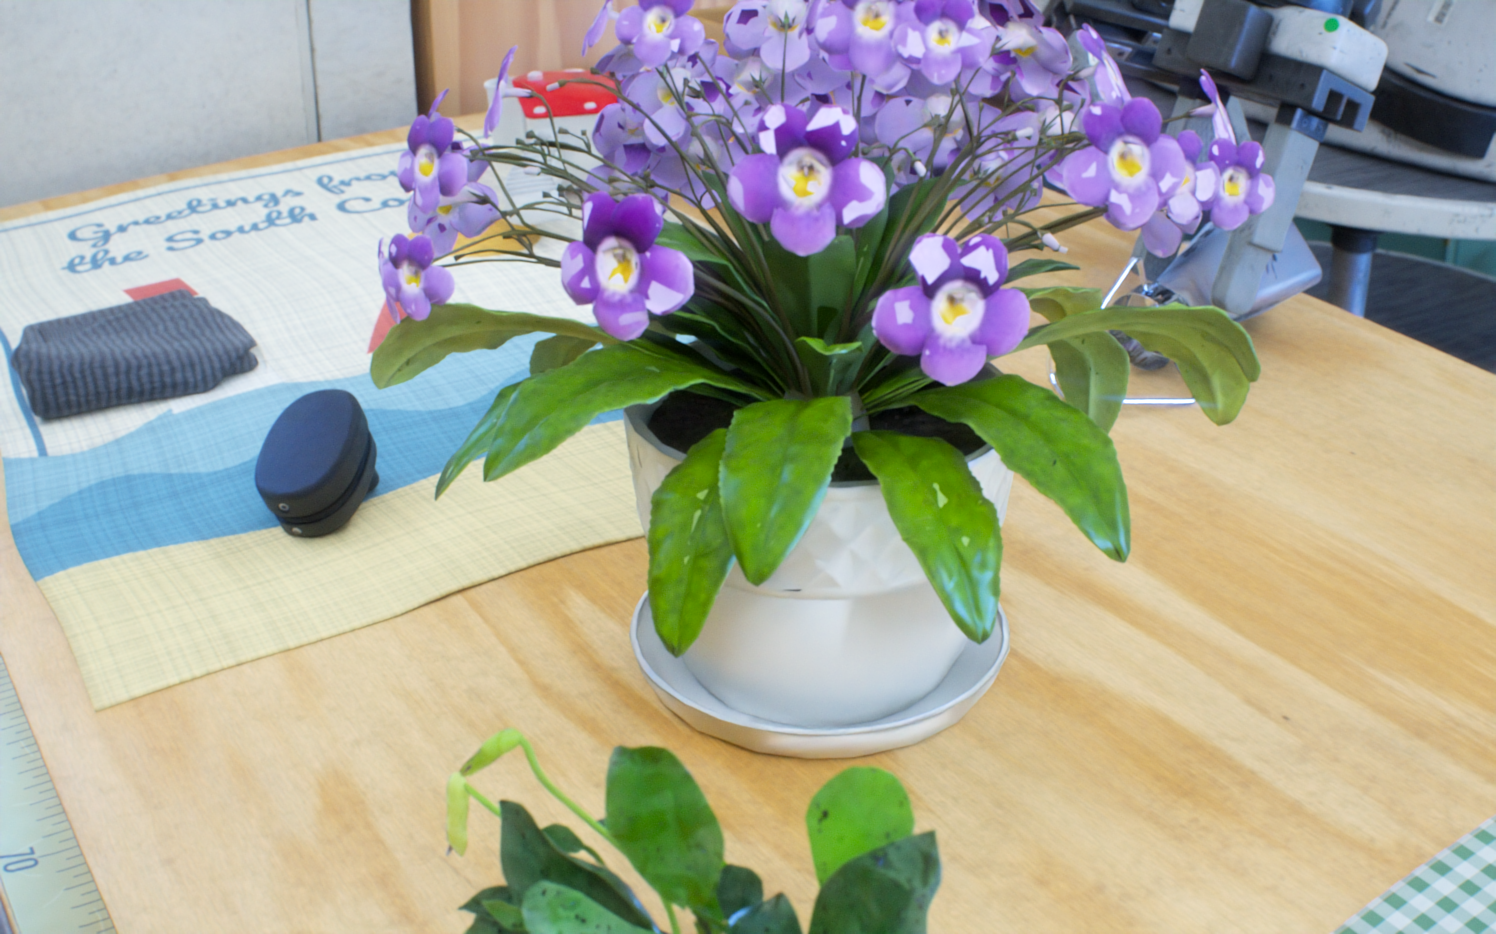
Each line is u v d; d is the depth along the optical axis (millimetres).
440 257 534
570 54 1370
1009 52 551
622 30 486
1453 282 1623
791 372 564
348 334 903
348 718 591
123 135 1189
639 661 595
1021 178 629
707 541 498
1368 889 506
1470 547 696
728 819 543
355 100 1280
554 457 771
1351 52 794
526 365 864
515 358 872
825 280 527
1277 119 819
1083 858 524
